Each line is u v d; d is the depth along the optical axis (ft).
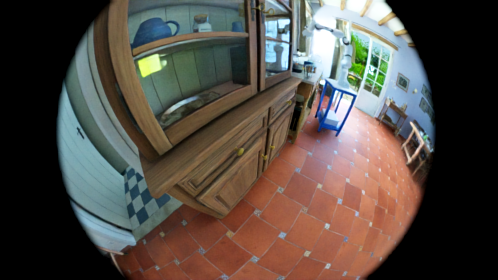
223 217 2.485
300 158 4.096
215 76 2.122
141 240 1.394
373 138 4.353
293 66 3.472
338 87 3.416
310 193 2.991
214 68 2.008
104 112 0.694
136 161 1.375
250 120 1.340
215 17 1.359
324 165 3.706
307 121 5.882
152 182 0.674
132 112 0.519
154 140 0.744
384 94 4.308
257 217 2.636
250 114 1.334
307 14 4.750
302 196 2.966
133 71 0.414
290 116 3.194
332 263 0.933
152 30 0.481
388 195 1.599
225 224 2.486
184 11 0.909
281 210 2.728
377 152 3.522
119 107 0.449
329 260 1.073
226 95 1.234
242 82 2.104
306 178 3.427
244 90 1.433
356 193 2.481
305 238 1.926
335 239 1.573
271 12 1.638
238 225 2.469
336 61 6.272
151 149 0.794
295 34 4.216
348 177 3.076
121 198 2.118
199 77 1.851
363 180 2.748
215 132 1.118
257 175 2.890
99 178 1.350
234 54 1.803
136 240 1.285
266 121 1.881
